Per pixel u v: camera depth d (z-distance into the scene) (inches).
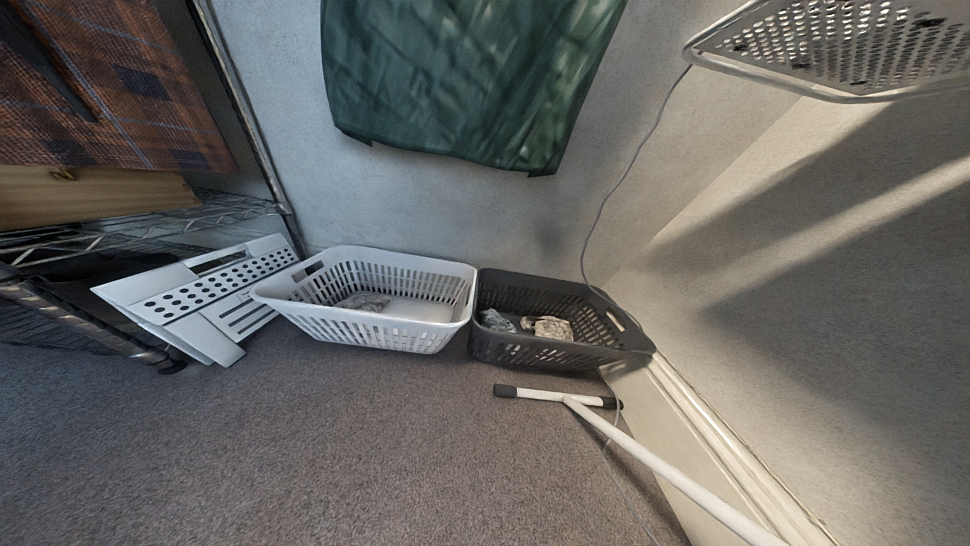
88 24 8.74
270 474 12.79
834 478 10.08
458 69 12.90
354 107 14.11
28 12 7.63
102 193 12.39
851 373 10.41
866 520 9.15
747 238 15.79
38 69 8.10
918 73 8.95
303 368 18.83
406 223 24.25
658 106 15.85
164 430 13.62
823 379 11.10
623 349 17.44
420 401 18.20
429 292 29.47
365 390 18.16
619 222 22.77
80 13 8.53
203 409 14.95
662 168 18.82
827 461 10.36
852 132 12.47
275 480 12.61
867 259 10.86
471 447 15.93
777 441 11.94
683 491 9.74
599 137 17.43
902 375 9.27
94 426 13.19
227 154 13.77
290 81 15.94
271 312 20.24
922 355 9.00
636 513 14.20
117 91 9.78
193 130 12.09
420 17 11.67
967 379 8.13
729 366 14.75
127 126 10.28
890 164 10.99
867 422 9.71
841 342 10.90
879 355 9.88
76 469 11.60
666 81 14.88
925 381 8.81
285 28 14.04
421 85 13.51
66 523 10.13
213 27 13.31
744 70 10.79
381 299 26.47
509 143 16.11
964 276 8.67
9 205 10.03
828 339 11.29
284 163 20.22
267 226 25.58
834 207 12.33
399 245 26.59
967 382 8.12
